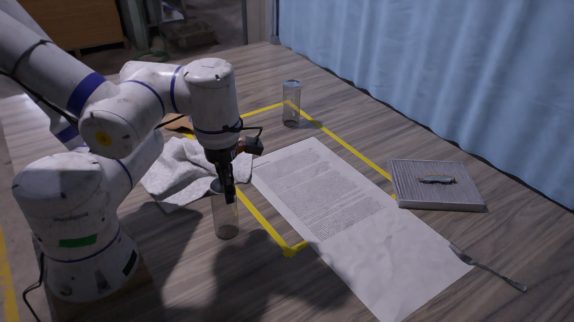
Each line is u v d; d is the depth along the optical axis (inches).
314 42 75.82
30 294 76.70
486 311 36.26
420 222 44.71
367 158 53.90
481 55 49.94
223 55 79.70
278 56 80.01
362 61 67.21
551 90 44.55
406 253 41.18
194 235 42.41
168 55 164.79
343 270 39.30
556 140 45.91
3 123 58.36
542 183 48.95
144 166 38.19
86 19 154.80
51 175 31.30
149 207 45.55
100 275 35.52
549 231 44.21
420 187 47.76
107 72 151.88
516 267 40.22
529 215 46.09
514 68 47.33
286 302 36.39
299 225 43.87
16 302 75.35
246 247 41.30
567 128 44.58
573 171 45.39
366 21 63.33
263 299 36.57
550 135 46.31
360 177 50.66
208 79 29.65
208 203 46.29
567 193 46.79
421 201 45.76
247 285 37.70
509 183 50.50
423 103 59.55
